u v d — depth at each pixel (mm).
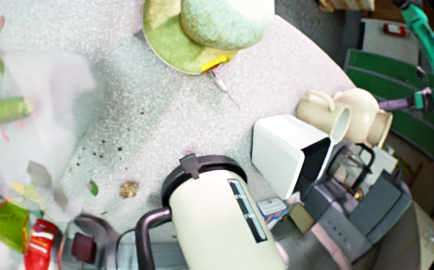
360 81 1256
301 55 224
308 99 243
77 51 128
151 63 169
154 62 170
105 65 151
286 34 198
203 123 231
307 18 1035
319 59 240
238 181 235
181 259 341
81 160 193
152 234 336
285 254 399
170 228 341
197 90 205
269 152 222
